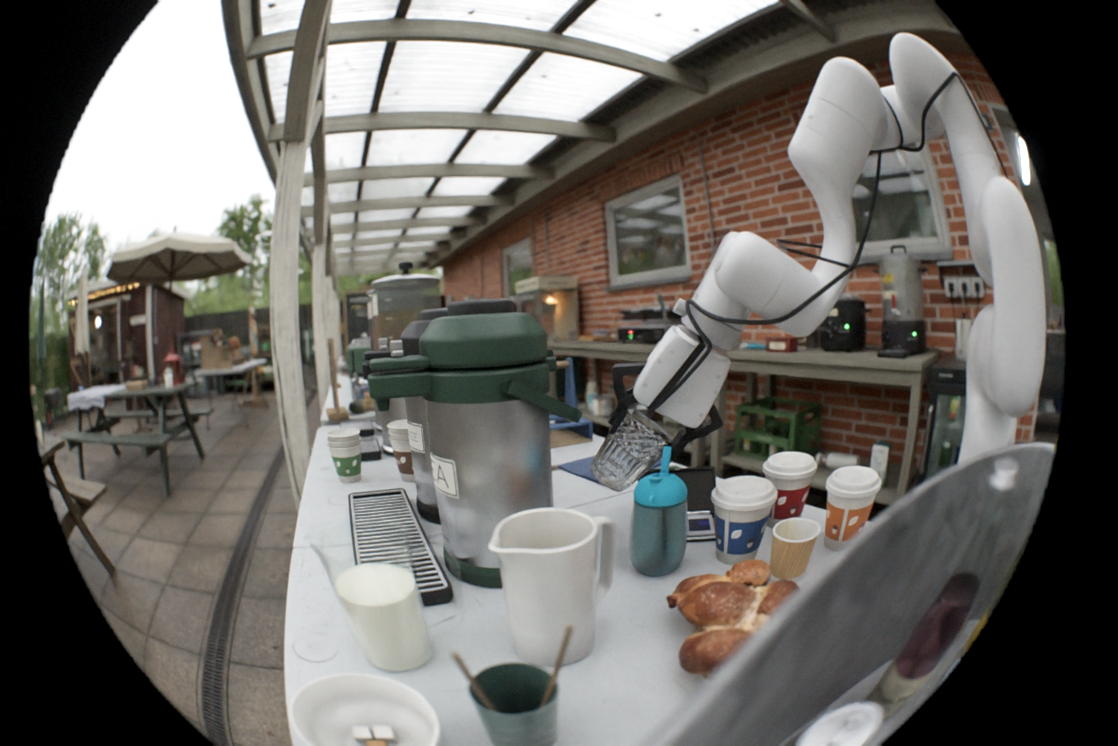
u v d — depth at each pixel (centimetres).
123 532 115.0
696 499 62.0
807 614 12.2
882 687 10.3
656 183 325.8
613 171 368.7
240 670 71.2
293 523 202.4
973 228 20.1
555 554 30.2
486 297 703.6
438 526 64.0
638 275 362.3
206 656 67.6
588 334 431.3
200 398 643.7
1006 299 14.5
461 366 44.9
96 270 1122.0
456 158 330.7
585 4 138.5
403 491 73.3
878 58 117.3
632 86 224.8
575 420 51.0
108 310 543.7
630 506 69.2
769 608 27.1
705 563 47.6
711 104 221.8
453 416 45.7
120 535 109.5
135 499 164.7
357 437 83.6
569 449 105.7
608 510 68.4
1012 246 12.8
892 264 130.4
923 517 16.3
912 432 110.8
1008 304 14.3
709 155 264.1
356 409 154.1
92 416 356.5
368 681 22.9
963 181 21.0
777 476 51.2
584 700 26.2
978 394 22.7
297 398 125.7
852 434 184.4
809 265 206.5
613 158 338.7
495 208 522.9
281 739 46.3
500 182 428.5
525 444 47.0
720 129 249.6
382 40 131.9
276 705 62.4
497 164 355.7
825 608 13.2
